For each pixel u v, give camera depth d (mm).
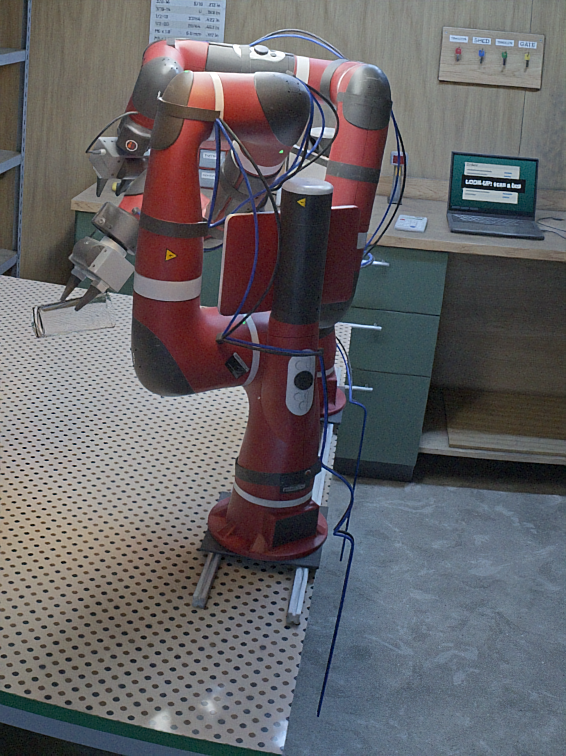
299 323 1429
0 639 1217
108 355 2320
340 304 1756
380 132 1748
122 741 1070
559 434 3041
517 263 3410
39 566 1411
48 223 3995
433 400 3415
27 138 3995
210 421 1971
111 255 1713
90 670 1159
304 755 1799
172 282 1417
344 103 1767
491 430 3107
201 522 1564
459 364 3500
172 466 1768
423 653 2143
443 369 3520
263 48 1935
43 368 2219
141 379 1459
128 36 3833
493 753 1764
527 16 3362
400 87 3528
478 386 3481
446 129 3485
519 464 3167
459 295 3486
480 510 2862
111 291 3286
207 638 1236
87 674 1150
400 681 2038
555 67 3343
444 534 2728
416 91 3510
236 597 1340
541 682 1984
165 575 1399
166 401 2066
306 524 1443
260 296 1458
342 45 3583
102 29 3863
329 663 1479
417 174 3530
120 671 1159
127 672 1157
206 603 1324
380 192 3557
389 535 2742
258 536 1433
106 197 3350
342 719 1913
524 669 2040
